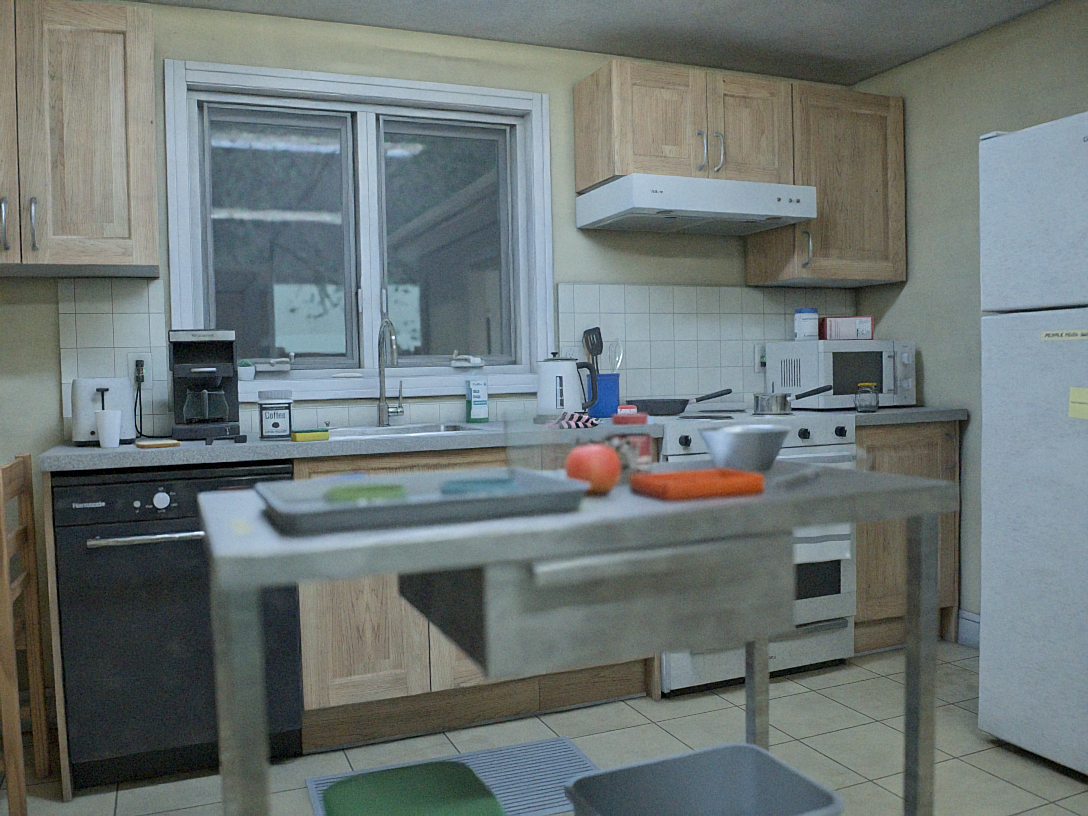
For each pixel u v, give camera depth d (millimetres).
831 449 3141
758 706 1872
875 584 3319
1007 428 2427
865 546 3292
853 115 3547
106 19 2526
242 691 1046
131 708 2359
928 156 3552
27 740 2722
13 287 2752
